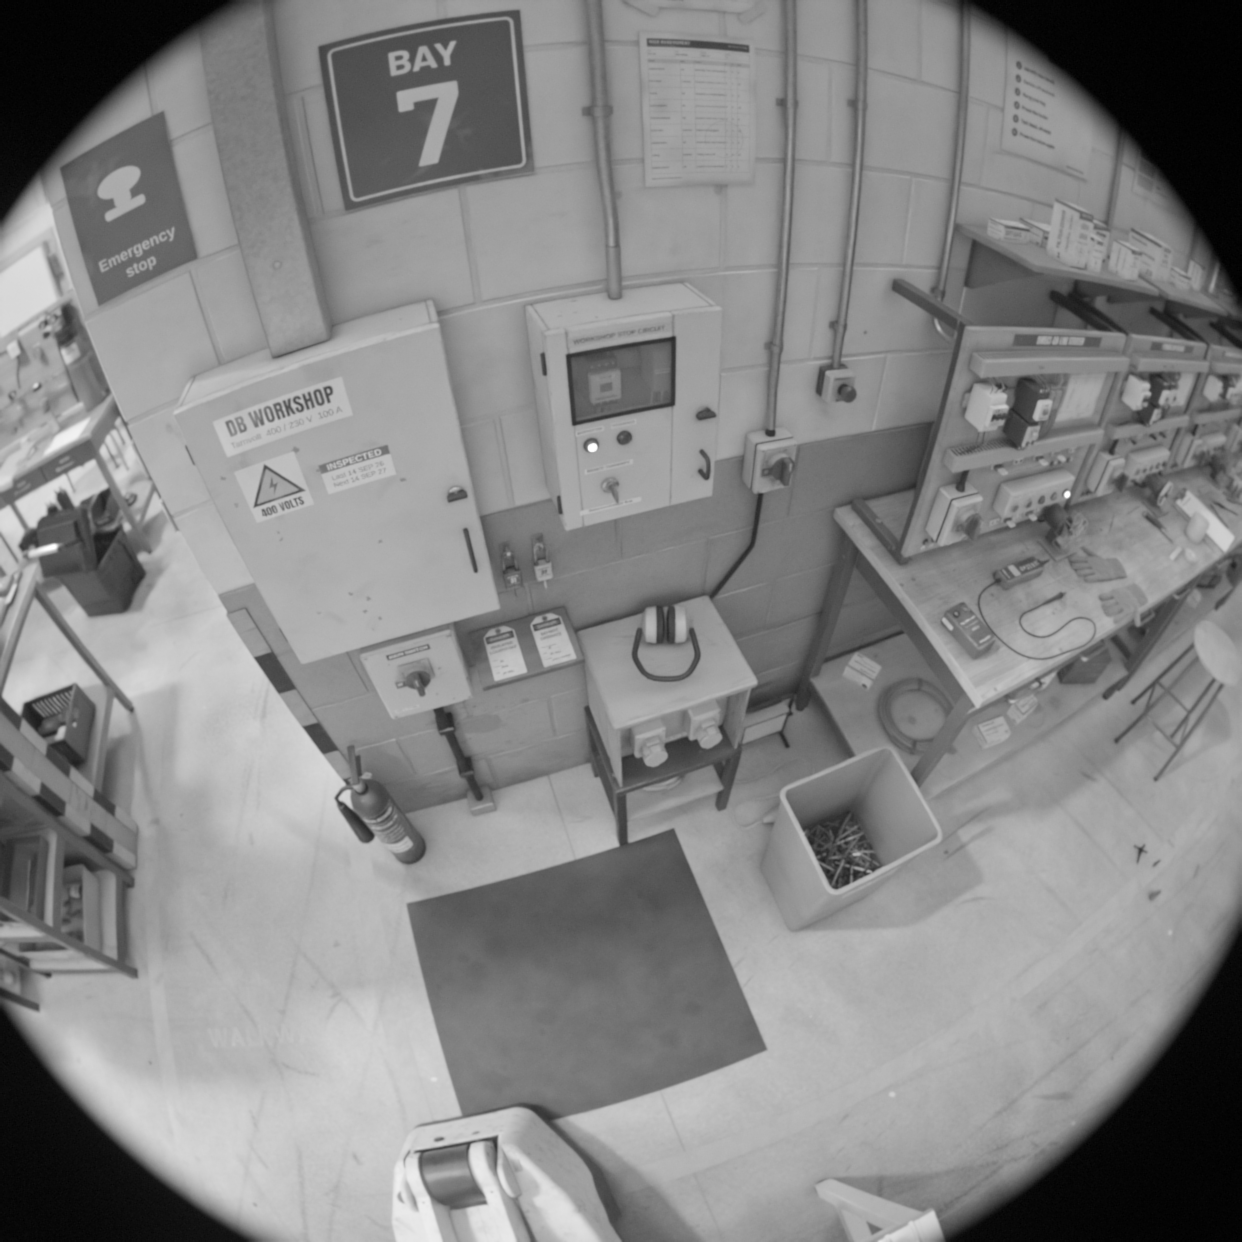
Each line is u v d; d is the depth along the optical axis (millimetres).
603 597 1603
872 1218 773
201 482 1018
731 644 1566
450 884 1900
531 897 1861
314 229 785
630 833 2000
